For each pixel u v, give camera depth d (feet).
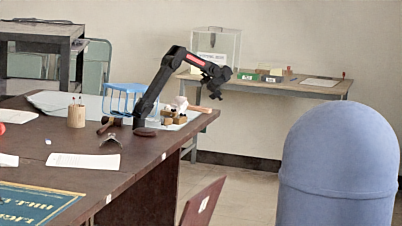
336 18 20.549
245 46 21.447
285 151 12.166
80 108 14.470
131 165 12.428
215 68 14.922
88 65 22.749
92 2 22.593
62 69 17.880
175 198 16.791
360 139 11.511
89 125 14.732
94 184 11.462
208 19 21.624
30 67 23.313
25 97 16.791
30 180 11.518
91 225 12.526
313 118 11.882
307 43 20.909
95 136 14.002
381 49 20.347
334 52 20.734
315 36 20.808
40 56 23.201
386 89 20.502
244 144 21.995
